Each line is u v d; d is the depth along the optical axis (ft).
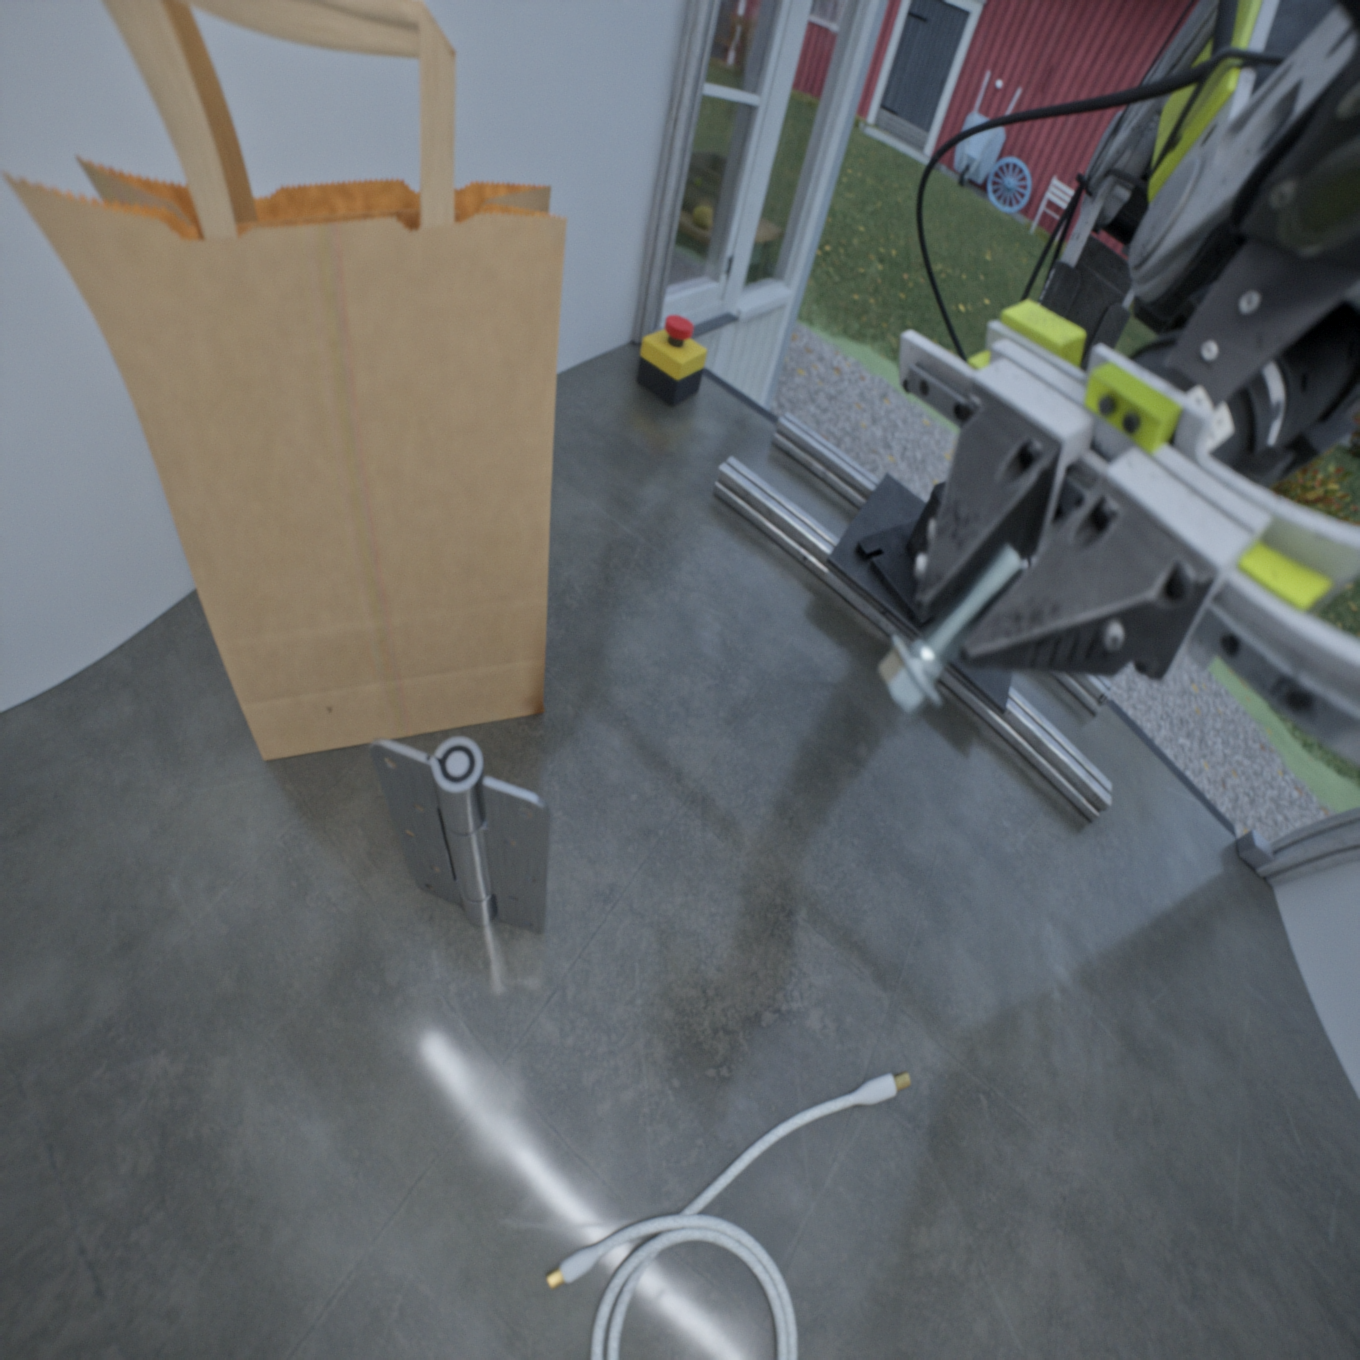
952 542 0.518
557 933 1.121
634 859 1.250
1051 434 0.494
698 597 1.755
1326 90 0.443
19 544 0.897
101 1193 0.671
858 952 1.253
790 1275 0.865
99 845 0.908
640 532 1.855
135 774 1.006
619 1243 0.828
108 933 0.837
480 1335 0.713
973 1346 0.828
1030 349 0.581
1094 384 0.477
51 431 0.866
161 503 1.111
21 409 0.827
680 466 2.125
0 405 0.809
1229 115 0.644
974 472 0.530
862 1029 1.156
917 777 1.584
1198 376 0.455
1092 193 1.148
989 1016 1.229
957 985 1.258
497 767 1.285
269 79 0.895
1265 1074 1.290
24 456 0.853
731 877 1.283
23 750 0.956
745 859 1.317
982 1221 0.962
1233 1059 1.292
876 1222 0.939
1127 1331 0.888
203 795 1.041
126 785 0.987
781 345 7.800
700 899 1.237
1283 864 1.703
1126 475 0.438
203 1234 0.674
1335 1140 1.235
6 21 0.698
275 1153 0.761
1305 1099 1.279
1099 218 1.136
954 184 25.945
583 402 2.217
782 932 1.239
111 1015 0.777
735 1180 0.944
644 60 1.709
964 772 1.643
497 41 1.251
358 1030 0.918
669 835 1.303
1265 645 0.370
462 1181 0.838
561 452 1.995
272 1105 0.799
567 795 1.293
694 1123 0.987
